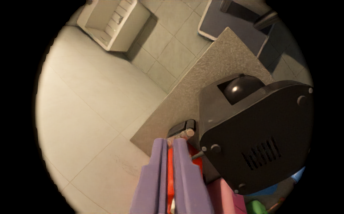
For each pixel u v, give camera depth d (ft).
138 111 2.682
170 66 4.275
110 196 1.241
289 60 3.469
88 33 3.293
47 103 1.371
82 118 1.646
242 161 0.611
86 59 2.619
